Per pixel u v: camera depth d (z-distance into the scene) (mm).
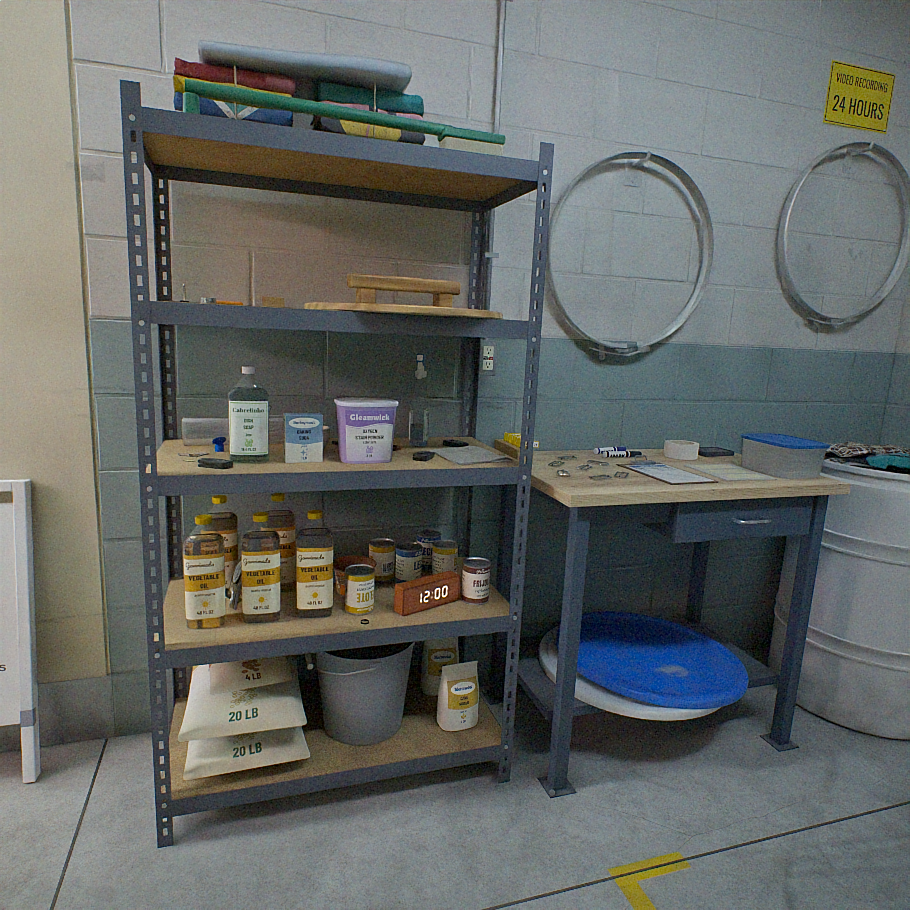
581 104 1949
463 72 1825
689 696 1799
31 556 1683
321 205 1778
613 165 2019
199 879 1422
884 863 1552
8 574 1649
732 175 2157
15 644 1662
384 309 1382
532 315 1530
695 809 1703
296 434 1514
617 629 2187
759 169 2184
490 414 2055
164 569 1837
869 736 2059
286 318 1361
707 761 1901
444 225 1893
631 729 2040
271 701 1594
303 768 1617
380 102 1486
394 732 1764
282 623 1572
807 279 2337
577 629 1663
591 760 1881
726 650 2110
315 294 1818
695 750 1949
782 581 2314
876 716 2037
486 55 1835
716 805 1721
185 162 1580
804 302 2291
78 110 1565
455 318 1475
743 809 1711
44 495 1706
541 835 1591
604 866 1506
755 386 2358
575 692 1844
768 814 1697
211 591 1508
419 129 1419
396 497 2011
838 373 2468
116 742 1866
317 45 1697
